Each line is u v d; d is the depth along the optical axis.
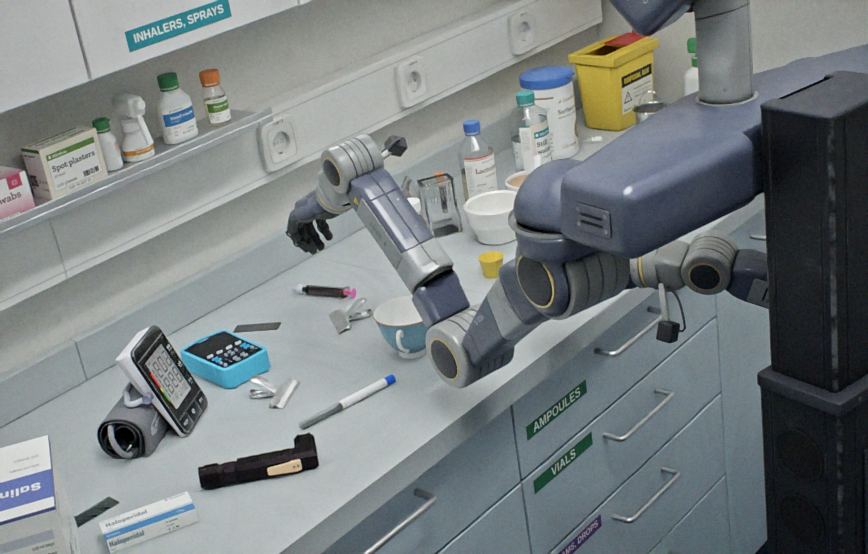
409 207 1.709
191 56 2.067
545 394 1.930
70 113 1.913
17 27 1.450
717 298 2.307
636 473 2.187
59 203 1.791
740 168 1.311
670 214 1.263
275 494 1.616
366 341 1.974
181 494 1.610
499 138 2.687
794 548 1.500
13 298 1.832
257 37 2.166
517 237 1.379
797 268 1.356
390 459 1.652
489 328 1.560
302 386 1.870
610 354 1.997
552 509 1.999
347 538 1.635
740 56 1.390
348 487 1.606
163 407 1.761
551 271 1.372
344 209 1.820
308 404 1.818
